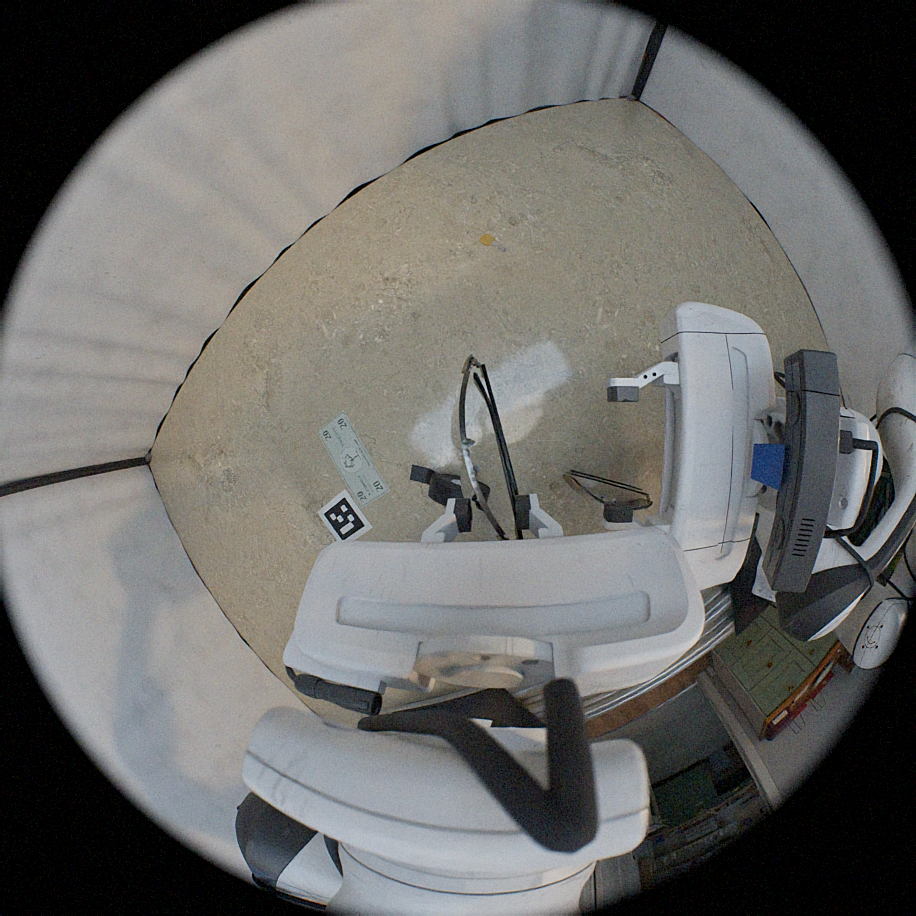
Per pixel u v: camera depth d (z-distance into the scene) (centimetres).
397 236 40.4
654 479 39.9
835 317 21.0
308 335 44.5
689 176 29.4
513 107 30.3
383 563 13.9
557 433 41.3
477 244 39.1
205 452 51.3
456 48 13.2
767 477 10.4
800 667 41.0
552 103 30.4
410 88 20.9
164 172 10.8
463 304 40.7
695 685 116.2
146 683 23.6
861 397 20.3
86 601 20.1
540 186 35.9
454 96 25.3
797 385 7.0
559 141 33.2
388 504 46.0
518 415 41.7
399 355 42.9
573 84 23.3
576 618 10.0
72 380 19.0
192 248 26.9
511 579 12.0
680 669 38.8
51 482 19.4
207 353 48.4
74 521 24.9
